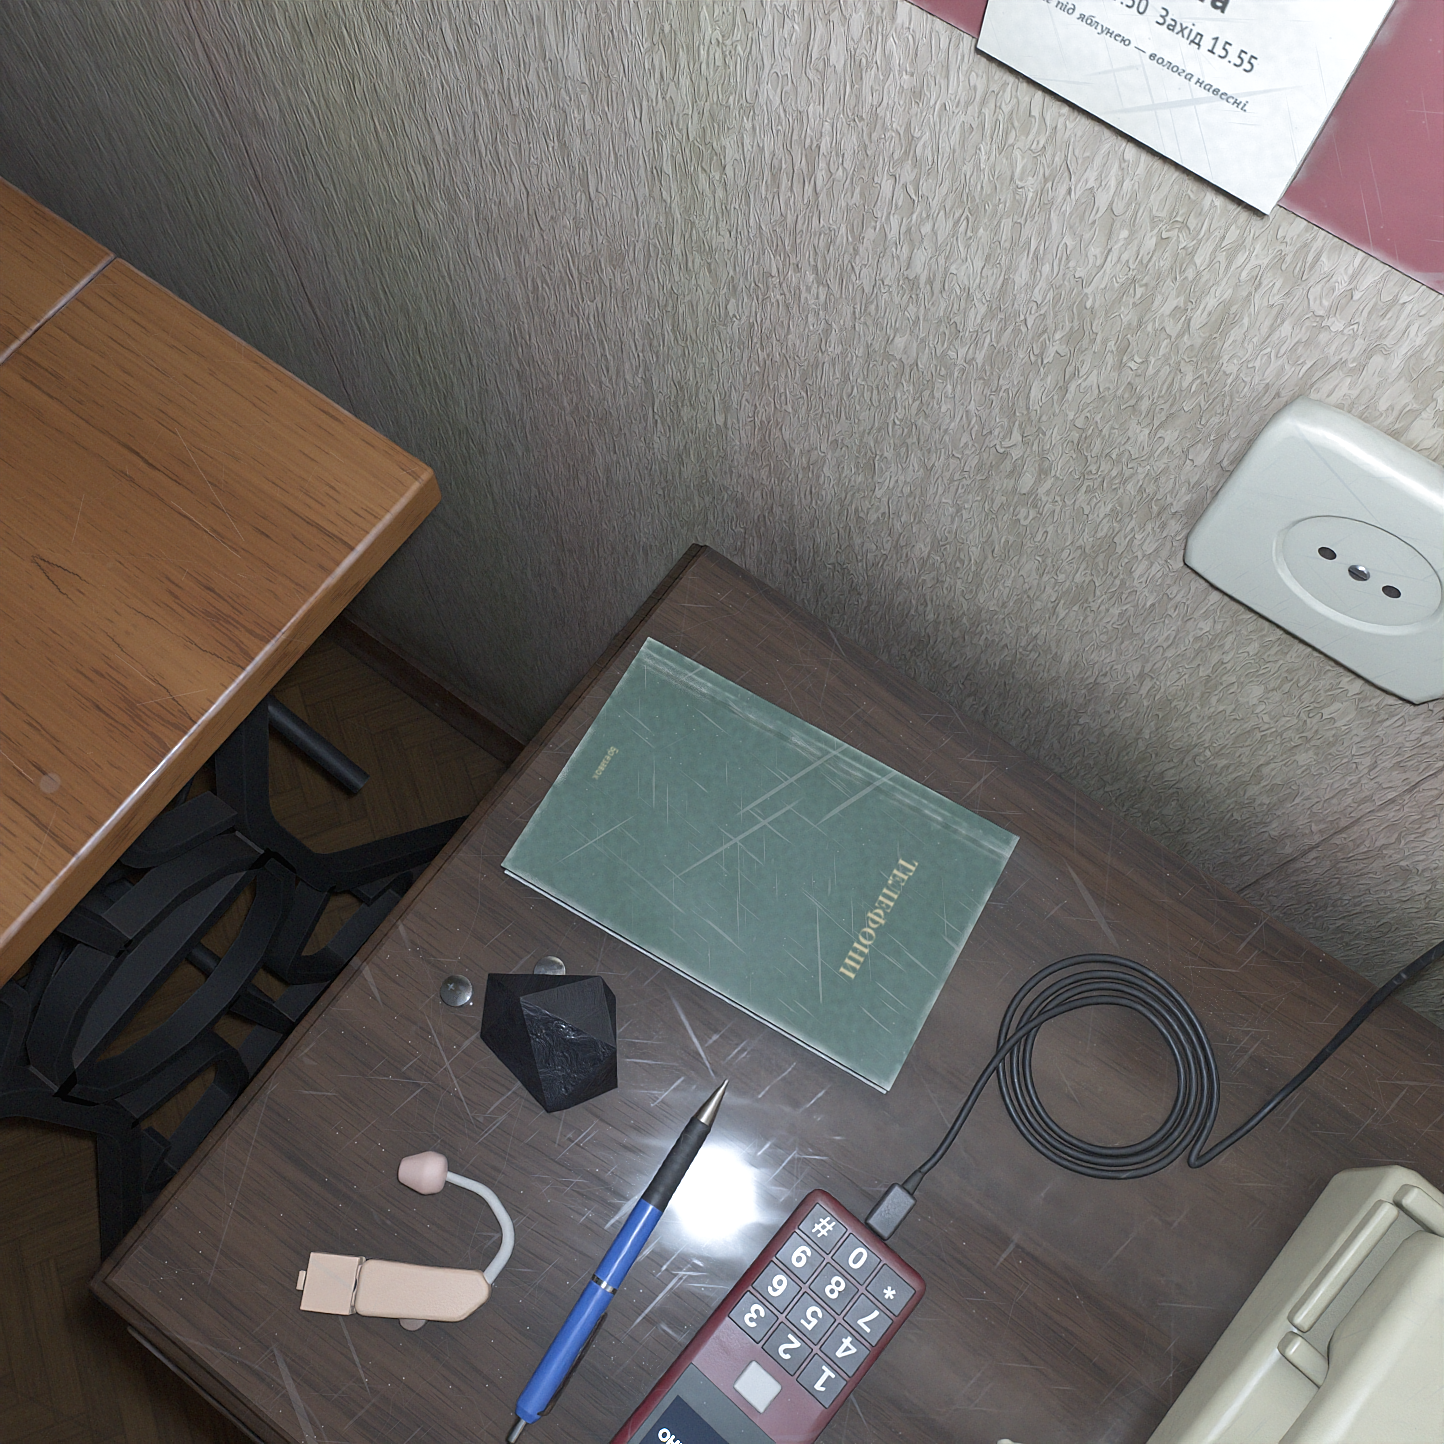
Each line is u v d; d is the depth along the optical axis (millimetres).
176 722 496
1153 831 593
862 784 521
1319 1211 466
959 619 548
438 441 759
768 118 381
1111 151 318
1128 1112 495
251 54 537
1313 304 317
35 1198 1153
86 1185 1157
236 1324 466
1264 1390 425
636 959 510
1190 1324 471
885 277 405
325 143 558
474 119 475
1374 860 498
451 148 500
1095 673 515
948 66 328
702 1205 481
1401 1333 390
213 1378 463
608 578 766
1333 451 337
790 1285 460
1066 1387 464
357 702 1308
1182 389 366
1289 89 262
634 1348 465
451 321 621
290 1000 1078
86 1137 1170
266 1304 468
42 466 531
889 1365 465
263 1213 478
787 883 508
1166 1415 451
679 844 512
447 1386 461
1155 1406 462
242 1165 483
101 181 760
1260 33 257
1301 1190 486
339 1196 480
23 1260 1136
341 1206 479
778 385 491
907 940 501
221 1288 470
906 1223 480
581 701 544
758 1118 492
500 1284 471
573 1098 482
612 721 528
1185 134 284
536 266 531
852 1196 483
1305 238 304
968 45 319
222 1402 463
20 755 491
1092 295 359
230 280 759
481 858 522
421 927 513
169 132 647
